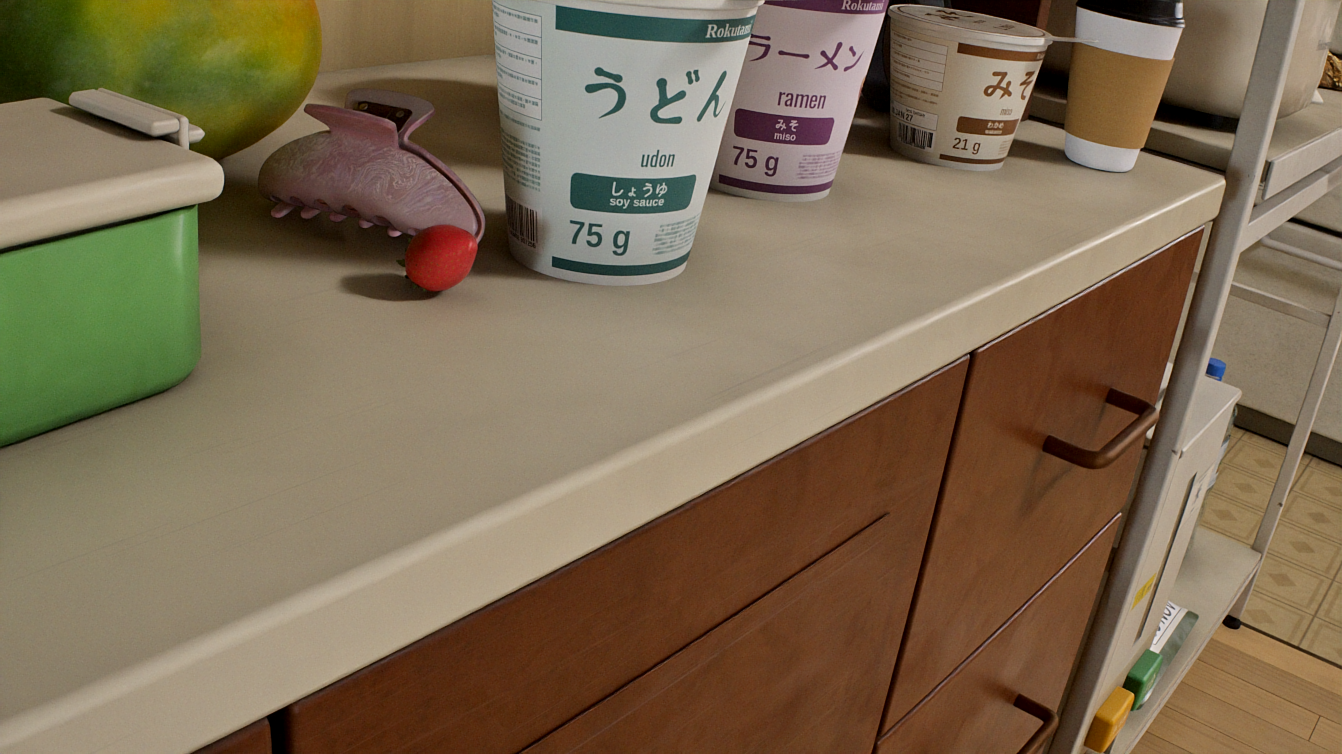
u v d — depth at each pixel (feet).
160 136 1.118
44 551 0.850
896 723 2.054
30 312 0.941
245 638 0.810
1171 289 2.475
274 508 0.944
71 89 1.408
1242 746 5.101
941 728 2.256
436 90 2.341
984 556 2.069
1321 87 4.304
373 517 0.951
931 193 2.042
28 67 1.389
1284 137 3.108
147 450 0.999
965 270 1.683
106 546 0.867
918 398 1.596
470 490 1.006
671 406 1.191
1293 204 3.281
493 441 1.087
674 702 1.352
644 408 1.180
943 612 2.001
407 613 0.932
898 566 1.757
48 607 0.792
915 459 1.662
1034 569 2.363
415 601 0.934
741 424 1.226
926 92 2.182
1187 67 2.946
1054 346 1.972
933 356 1.545
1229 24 2.872
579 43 1.320
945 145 2.210
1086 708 3.324
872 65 2.700
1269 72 2.613
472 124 2.121
